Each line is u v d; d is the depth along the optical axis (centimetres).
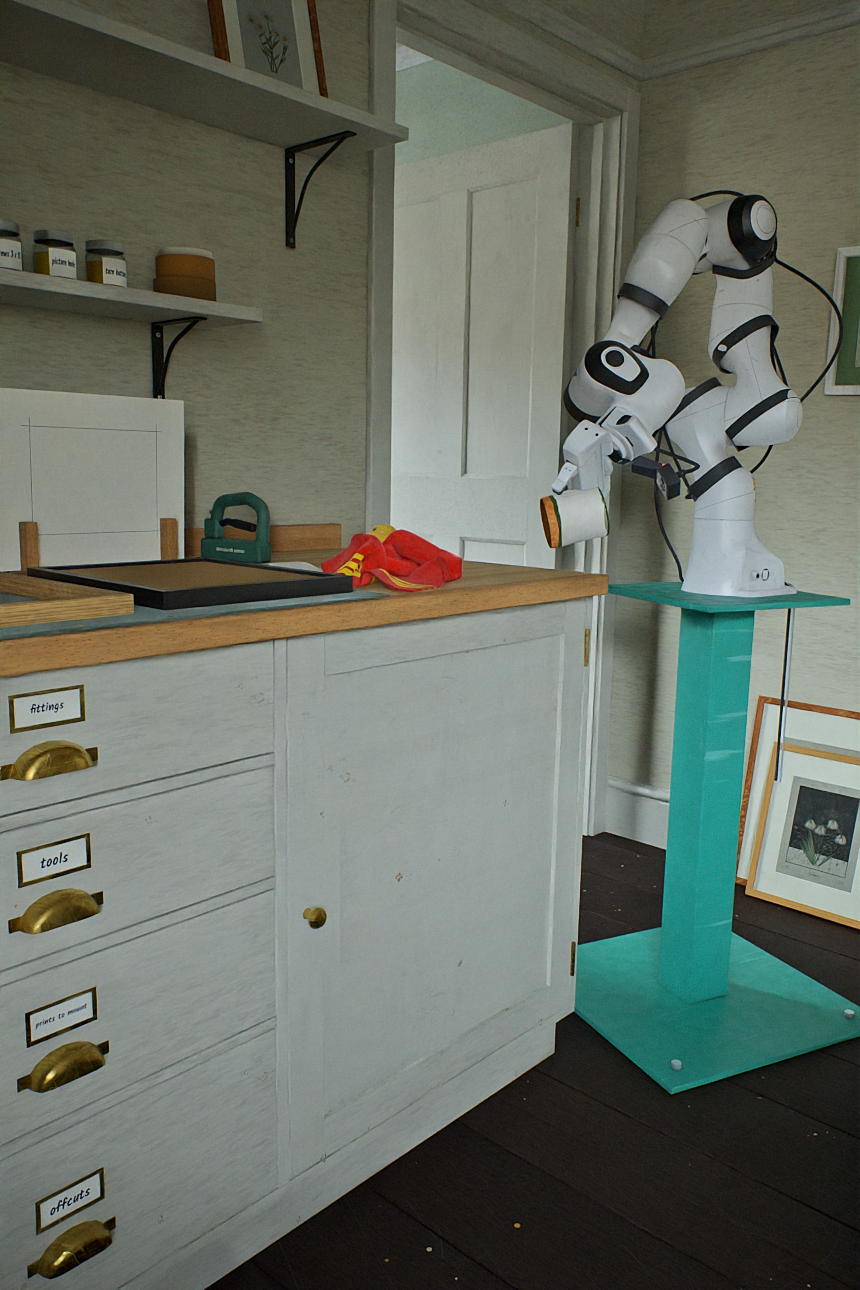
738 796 204.8
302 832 132.4
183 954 121.0
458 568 152.0
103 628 106.0
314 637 129.6
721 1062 188.1
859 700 256.7
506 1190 155.4
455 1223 148.4
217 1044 126.6
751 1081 184.5
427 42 225.3
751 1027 200.2
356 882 142.2
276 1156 136.6
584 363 173.9
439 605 141.7
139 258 176.4
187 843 119.3
